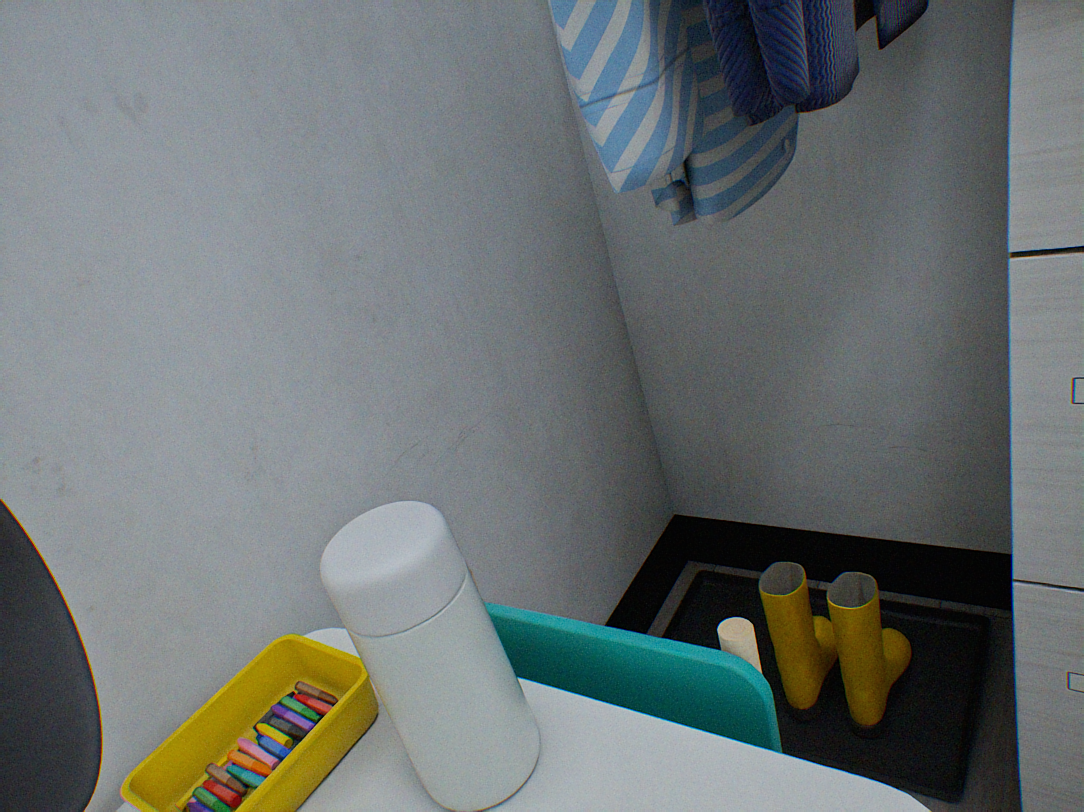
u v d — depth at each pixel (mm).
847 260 1012
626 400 1251
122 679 612
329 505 769
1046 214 507
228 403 676
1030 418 580
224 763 591
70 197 569
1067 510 604
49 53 558
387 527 447
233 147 672
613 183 531
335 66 757
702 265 1118
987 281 942
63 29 565
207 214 655
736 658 520
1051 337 544
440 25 871
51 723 81
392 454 835
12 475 546
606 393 1198
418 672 448
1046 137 486
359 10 778
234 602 689
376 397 813
